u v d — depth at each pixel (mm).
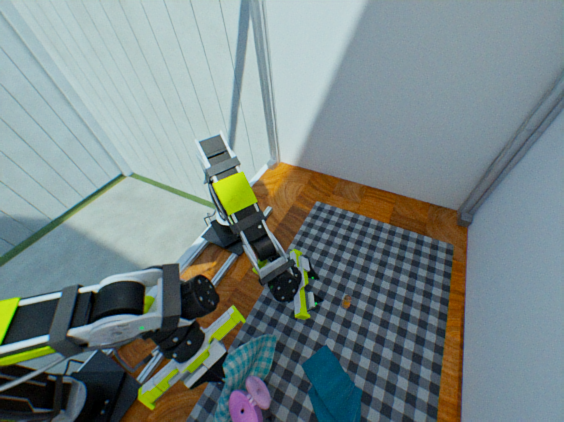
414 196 975
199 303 333
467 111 688
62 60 1688
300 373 603
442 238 846
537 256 476
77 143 2133
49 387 444
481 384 505
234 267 817
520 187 624
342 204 984
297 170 1150
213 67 1143
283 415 551
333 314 694
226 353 411
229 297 747
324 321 683
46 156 1970
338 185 1062
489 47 577
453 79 652
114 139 2202
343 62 752
